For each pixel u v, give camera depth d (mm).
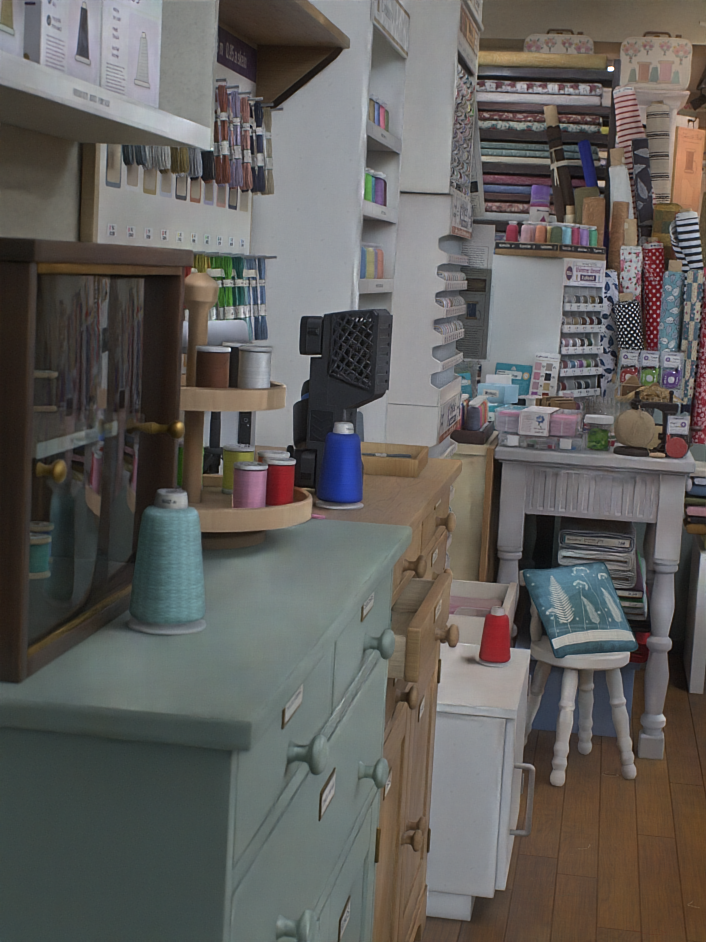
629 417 3866
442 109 3286
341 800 1613
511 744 2856
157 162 2067
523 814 3488
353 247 2779
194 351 1716
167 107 1875
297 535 1794
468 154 3678
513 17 7050
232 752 1089
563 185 5415
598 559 3992
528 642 4155
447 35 3266
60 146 1863
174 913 1109
